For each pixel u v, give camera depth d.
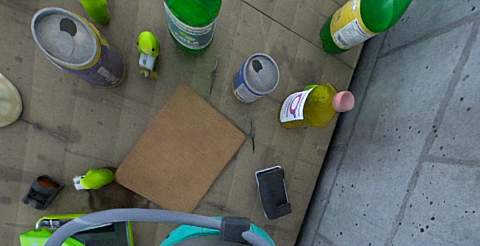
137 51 0.393
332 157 0.577
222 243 0.097
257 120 0.491
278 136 0.516
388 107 0.447
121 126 0.411
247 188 0.520
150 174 0.440
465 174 0.299
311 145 0.549
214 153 0.473
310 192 0.579
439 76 0.365
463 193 0.296
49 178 0.388
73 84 0.376
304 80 0.505
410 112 0.398
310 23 0.480
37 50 0.354
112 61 0.323
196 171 0.470
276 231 0.572
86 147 0.401
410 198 0.362
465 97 0.322
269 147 0.515
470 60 0.328
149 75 0.405
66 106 0.379
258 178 0.491
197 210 0.493
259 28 0.449
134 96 0.407
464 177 0.299
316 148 0.555
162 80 0.415
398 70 0.445
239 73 0.371
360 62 0.562
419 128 0.375
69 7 0.354
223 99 0.458
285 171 0.542
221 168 0.485
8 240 0.397
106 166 0.417
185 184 0.468
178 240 0.102
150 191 0.447
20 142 0.372
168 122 0.431
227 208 0.515
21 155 0.376
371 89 0.503
